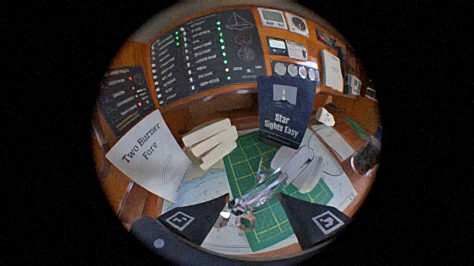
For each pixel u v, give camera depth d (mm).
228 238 85
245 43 177
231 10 84
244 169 224
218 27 132
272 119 219
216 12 86
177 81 231
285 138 220
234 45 181
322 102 376
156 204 129
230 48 188
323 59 149
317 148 220
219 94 269
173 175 169
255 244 66
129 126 133
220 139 235
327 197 90
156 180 114
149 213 95
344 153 150
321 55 146
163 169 142
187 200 161
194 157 291
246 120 419
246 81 254
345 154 145
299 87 125
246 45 179
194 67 214
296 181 123
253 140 311
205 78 241
